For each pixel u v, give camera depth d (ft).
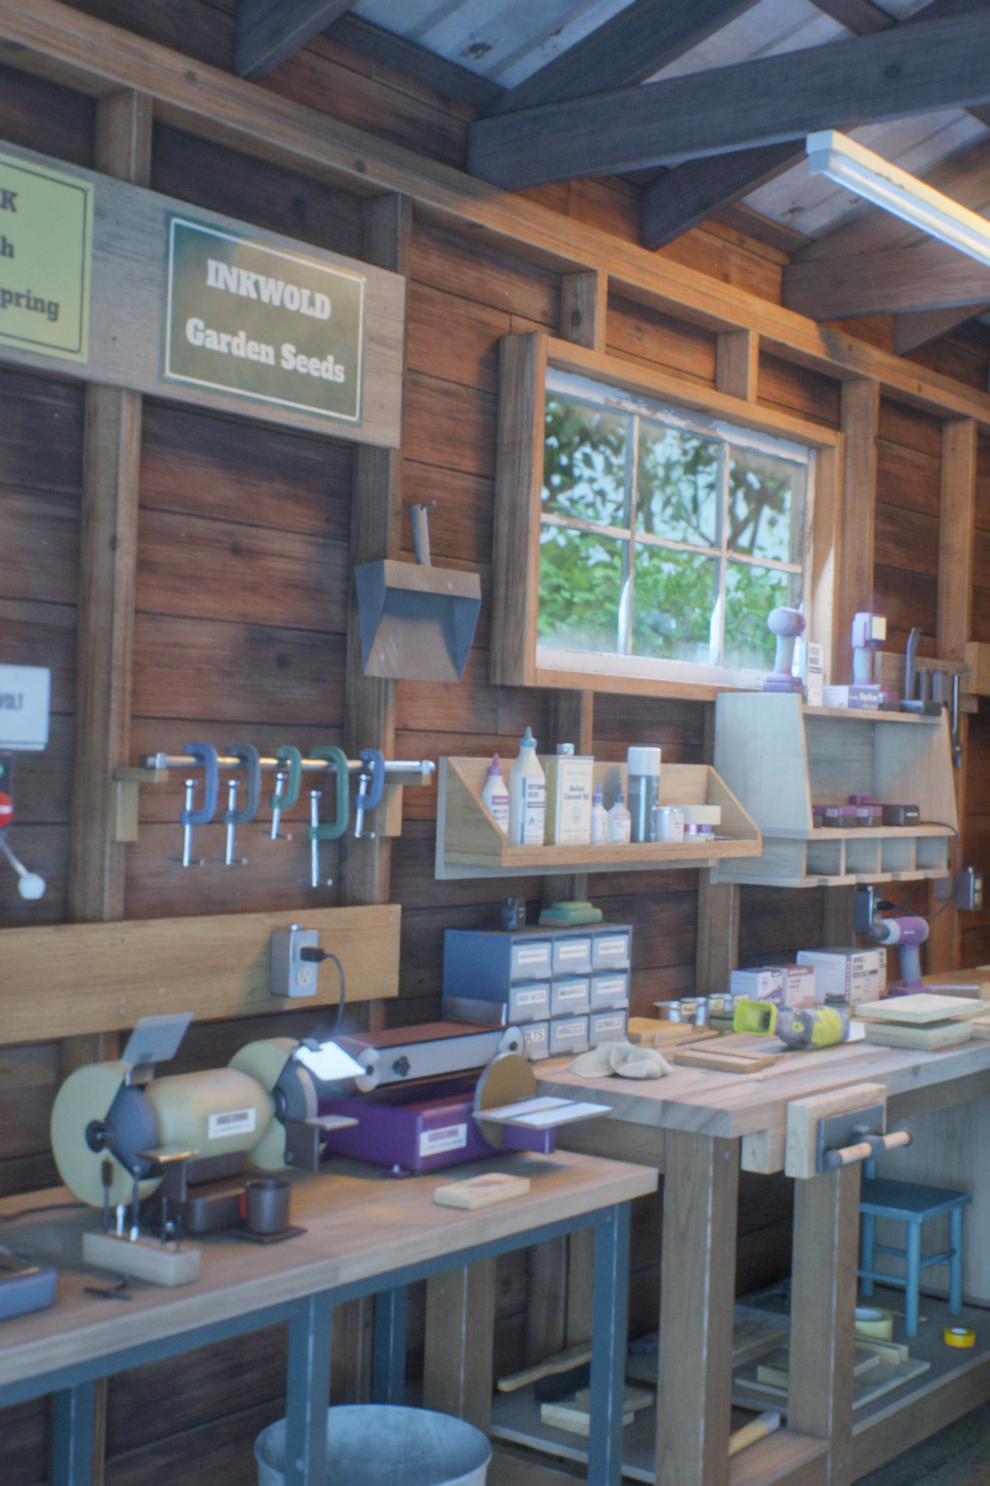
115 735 9.350
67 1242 8.100
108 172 9.461
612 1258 9.863
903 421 16.835
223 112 9.824
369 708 10.976
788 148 12.773
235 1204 8.379
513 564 12.069
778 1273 15.370
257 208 10.453
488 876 11.637
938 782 15.368
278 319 10.083
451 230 11.708
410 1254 8.386
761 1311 13.788
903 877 14.703
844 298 14.715
